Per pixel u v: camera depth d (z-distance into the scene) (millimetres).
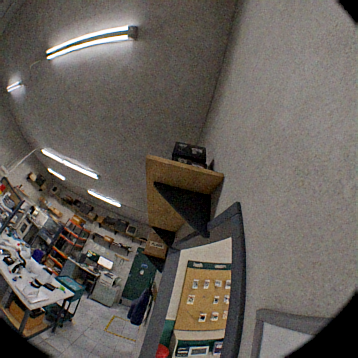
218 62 607
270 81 159
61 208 3404
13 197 1071
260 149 185
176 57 648
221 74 610
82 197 4034
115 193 2453
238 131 298
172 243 819
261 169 171
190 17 431
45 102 1123
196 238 394
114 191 2388
